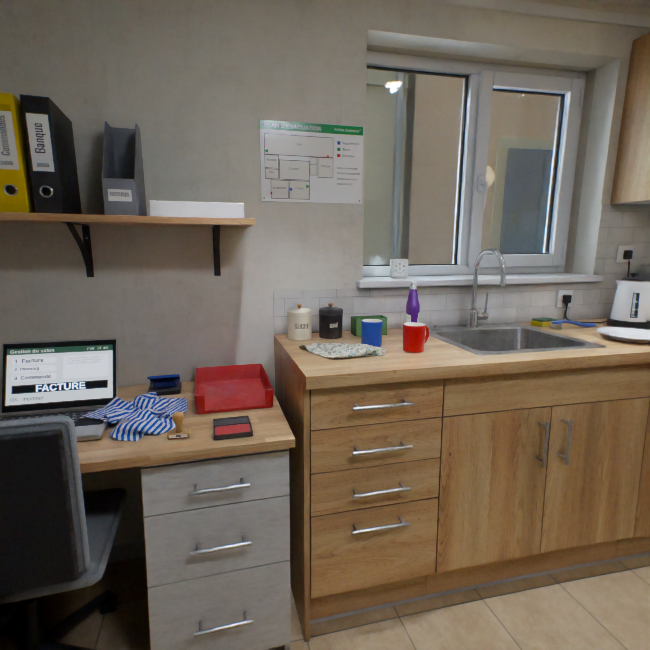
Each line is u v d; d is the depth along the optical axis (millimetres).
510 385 1551
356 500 1472
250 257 1822
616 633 1570
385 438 1460
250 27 1681
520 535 1676
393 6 1800
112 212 1428
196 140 1697
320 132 1806
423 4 1829
